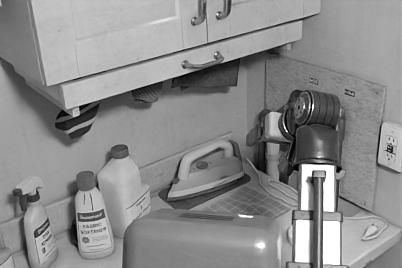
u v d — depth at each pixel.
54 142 1.438
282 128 0.978
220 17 1.230
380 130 1.415
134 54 1.130
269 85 1.710
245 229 0.388
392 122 1.378
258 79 1.768
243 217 0.434
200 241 0.384
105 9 1.055
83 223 1.363
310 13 1.435
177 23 1.173
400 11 1.272
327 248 0.813
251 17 1.306
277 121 1.002
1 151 1.352
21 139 1.375
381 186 1.483
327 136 0.876
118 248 1.447
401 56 1.307
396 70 1.330
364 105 1.426
